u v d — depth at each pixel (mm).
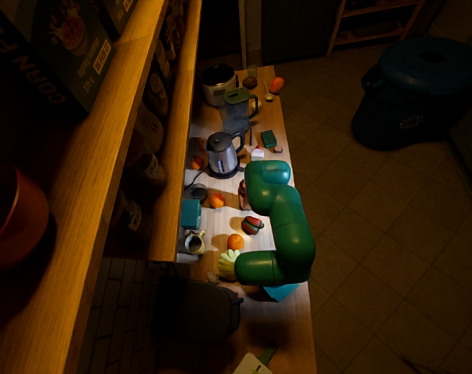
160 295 651
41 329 208
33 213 213
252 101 1335
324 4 2032
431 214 1508
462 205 1470
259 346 777
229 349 799
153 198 578
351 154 1898
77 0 327
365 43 2448
